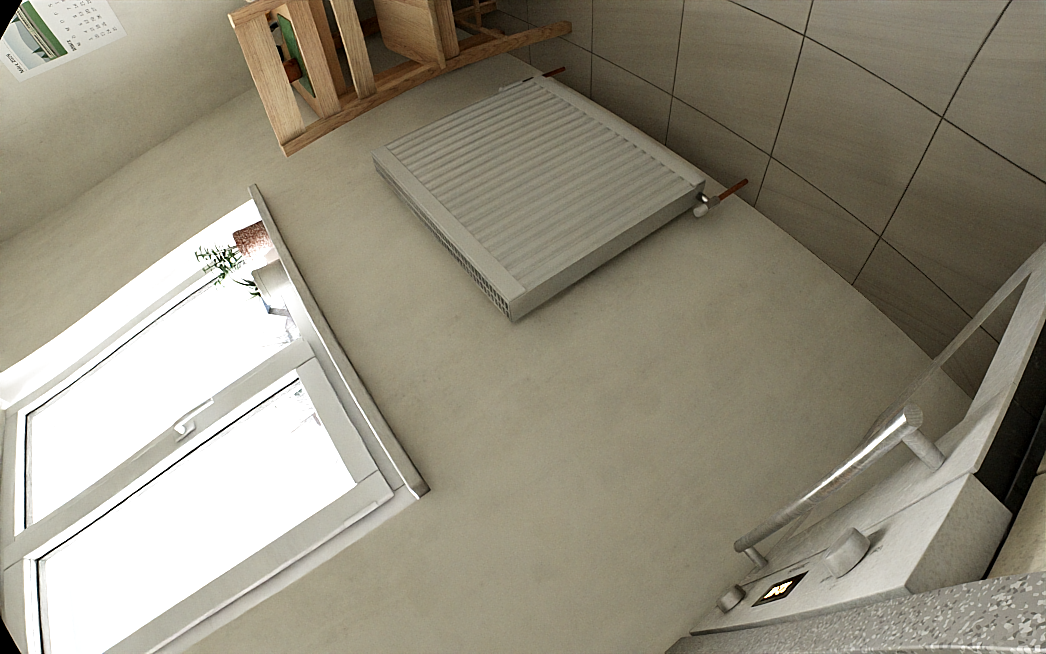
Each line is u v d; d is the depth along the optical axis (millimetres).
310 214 1342
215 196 1439
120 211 1471
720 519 844
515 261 1073
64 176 1488
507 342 1076
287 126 1110
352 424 1061
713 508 857
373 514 967
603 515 863
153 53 1464
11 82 1207
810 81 925
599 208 1149
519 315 1063
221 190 1454
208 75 1690
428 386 1023
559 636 747
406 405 1000
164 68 1533
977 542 234
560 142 1306
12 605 787
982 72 609
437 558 829
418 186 1221
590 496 884
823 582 372
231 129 1681
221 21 1573
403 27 1364
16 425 1079
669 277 1157
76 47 1271
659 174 1213
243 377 1159
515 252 1082
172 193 1485
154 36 1427
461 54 1339
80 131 1440
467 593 793
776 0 867
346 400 1117
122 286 1244
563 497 886
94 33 1282
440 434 963
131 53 1406
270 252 1401
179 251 1328
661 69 1271
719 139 1251
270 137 1605
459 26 1990
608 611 767
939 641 158
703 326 1078
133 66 1441
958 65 636
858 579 302
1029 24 528
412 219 1301
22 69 1205
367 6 1963
